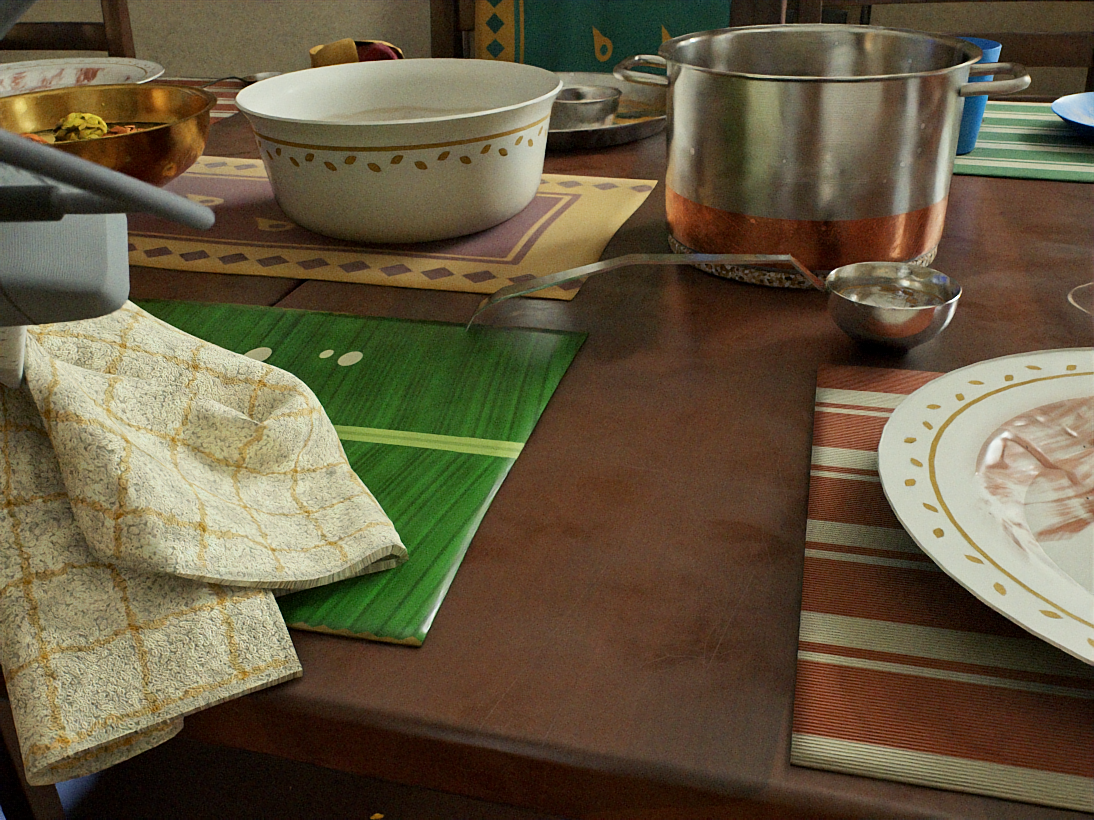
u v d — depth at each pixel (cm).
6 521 37.2
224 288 70.6
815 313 64.2
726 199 66.9
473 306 66.7
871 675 36.3
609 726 34.7
